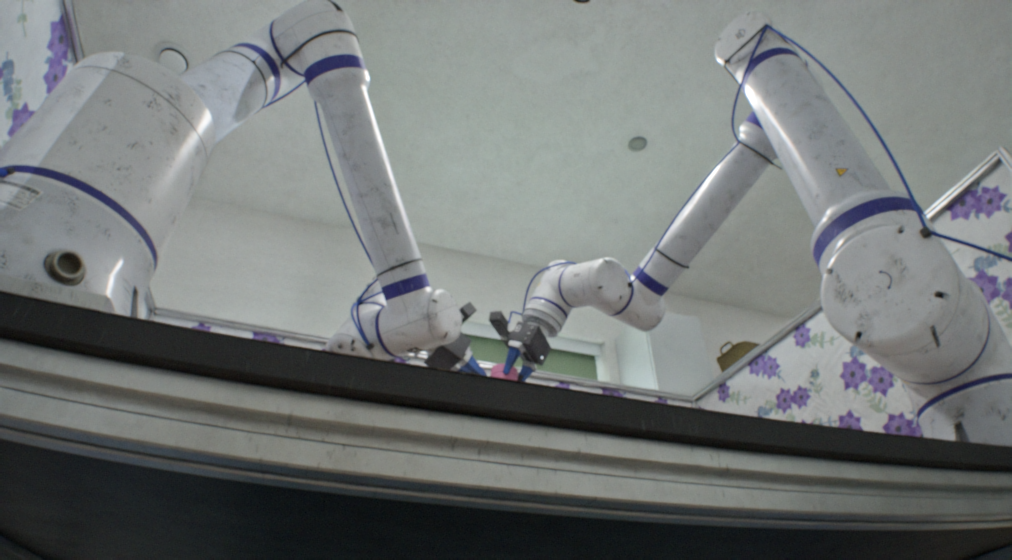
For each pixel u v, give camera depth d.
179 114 0.487
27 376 0.270
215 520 0.578
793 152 0.836
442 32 2.046
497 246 3.033
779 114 0.882
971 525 0.456
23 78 0.788
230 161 2.543
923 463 0.430
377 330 0.973
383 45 2.087
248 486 0.466
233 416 0.299
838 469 0.404
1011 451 0.474
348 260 2.794
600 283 1.147
